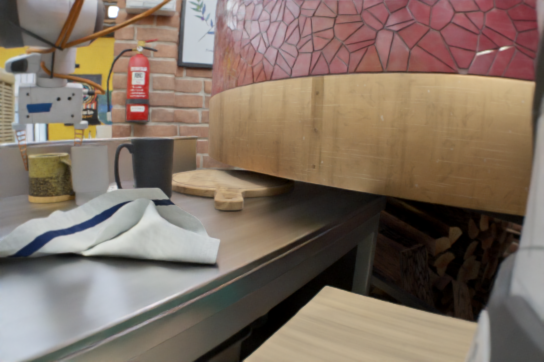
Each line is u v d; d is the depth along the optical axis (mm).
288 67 588
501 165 384
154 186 580
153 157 567
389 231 1141
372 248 795
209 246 334
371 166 492
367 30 465
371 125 482
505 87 364
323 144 545
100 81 4317
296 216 536
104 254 318
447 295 1167
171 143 592
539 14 56
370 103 478
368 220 724
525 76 351
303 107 566
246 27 690
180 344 287
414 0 411
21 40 341
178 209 387
